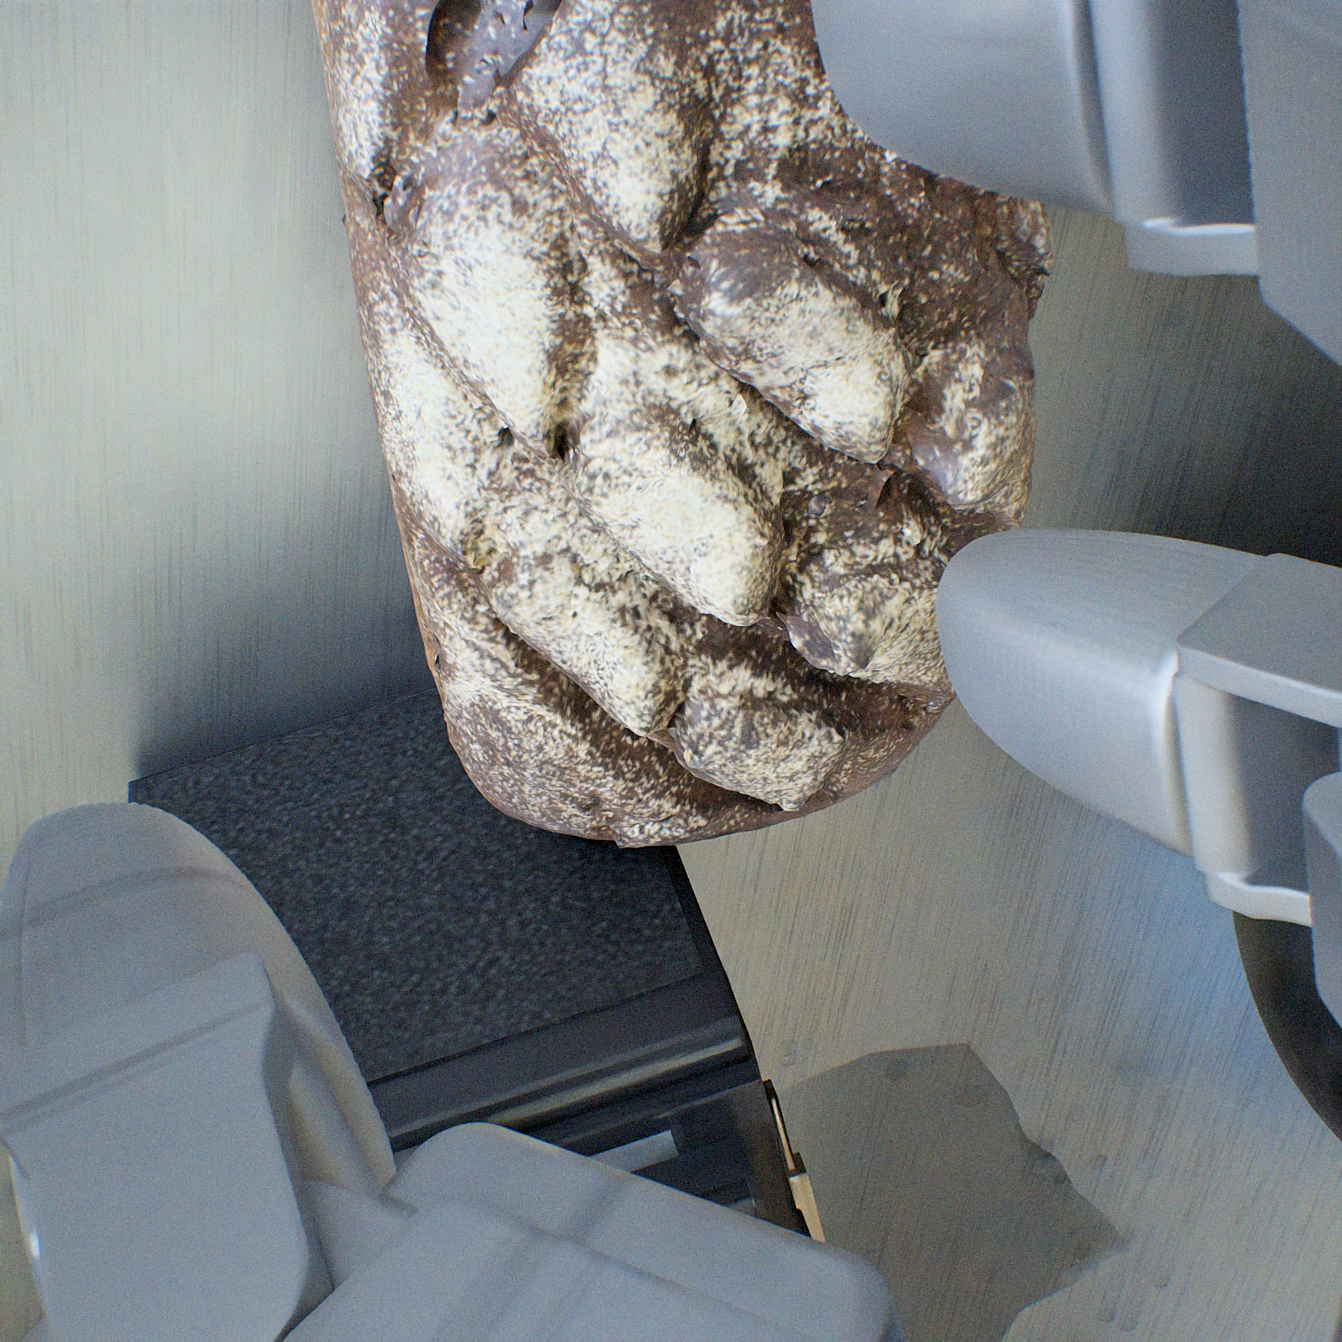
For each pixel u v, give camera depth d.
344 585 0.346
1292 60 0.097
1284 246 0.106
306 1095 0.096
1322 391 0.370
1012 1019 0.442
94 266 0.306
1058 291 0.346
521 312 0.225
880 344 0.227
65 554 0.331
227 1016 0.091
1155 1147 0.477
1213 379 0.363
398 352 0.236
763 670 0.260
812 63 0.215
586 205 0.218
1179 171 0.122
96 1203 0.083
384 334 0.236
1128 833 0.419
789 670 0.263
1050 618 0.157
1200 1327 0.520
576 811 0.277
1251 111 0.104
